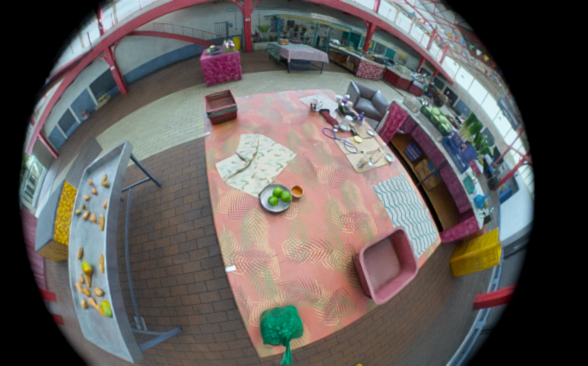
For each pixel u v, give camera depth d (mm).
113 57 2147
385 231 775
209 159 966
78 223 695
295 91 1468
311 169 955
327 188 896
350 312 569
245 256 700
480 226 758
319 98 1414
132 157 1244
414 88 4680
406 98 1645
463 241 1420
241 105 1287
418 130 2399
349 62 4361
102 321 344
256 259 697
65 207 771
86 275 458
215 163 952
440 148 1338
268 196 848
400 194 902
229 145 1029
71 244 516
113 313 392
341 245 739
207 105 1156
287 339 332
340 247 734
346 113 1197
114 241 729
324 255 714
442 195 1832
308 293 625
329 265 690
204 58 2569
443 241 1476
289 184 897
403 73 4167
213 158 971
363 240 751
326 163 986
